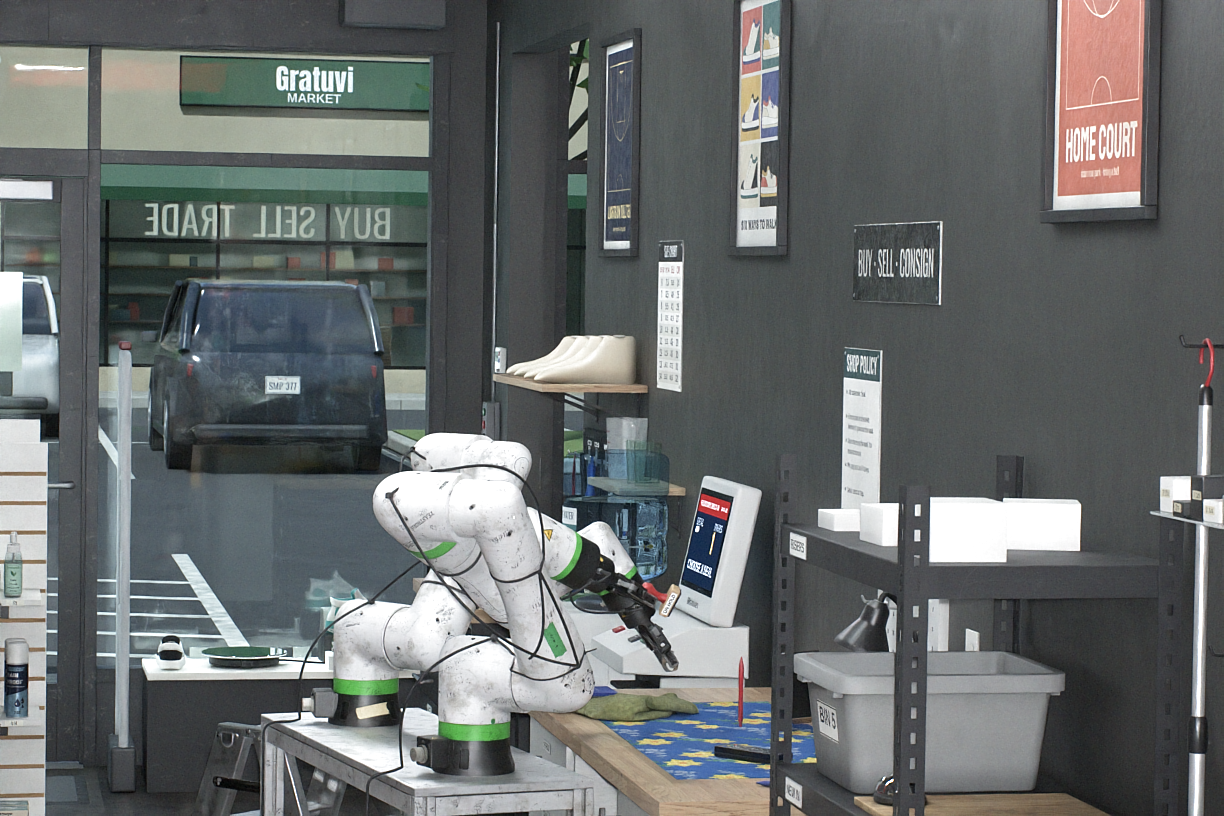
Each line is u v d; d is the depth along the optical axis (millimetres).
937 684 5180
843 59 6801
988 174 5808
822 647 6939
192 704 11017
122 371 10926
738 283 7740
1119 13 5123
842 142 6804
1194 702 4673
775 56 7366
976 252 5876
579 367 8850
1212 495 4441
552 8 10328
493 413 11321
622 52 9149
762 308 7498
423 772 5920
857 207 6683
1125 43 5095
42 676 8216
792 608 5523
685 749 6190
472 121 11701
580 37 10353
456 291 11719
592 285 9612
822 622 6941
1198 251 4797
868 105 6605
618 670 7270
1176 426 4881
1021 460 5562
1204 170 4776
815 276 7019
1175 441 4885
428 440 6677
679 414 8390
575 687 5811
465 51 11684
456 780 5833
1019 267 5630
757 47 7539
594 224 9586
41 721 8221
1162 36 4951
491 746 5900
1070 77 5353
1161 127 4952
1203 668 4669
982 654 5516
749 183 7609
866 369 6590
